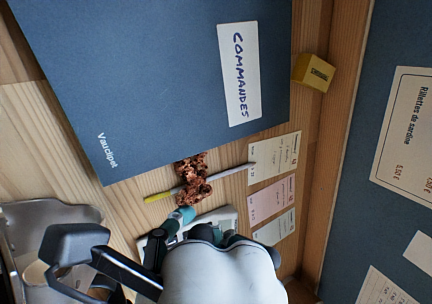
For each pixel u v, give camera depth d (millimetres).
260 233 537
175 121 293
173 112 287
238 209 462
